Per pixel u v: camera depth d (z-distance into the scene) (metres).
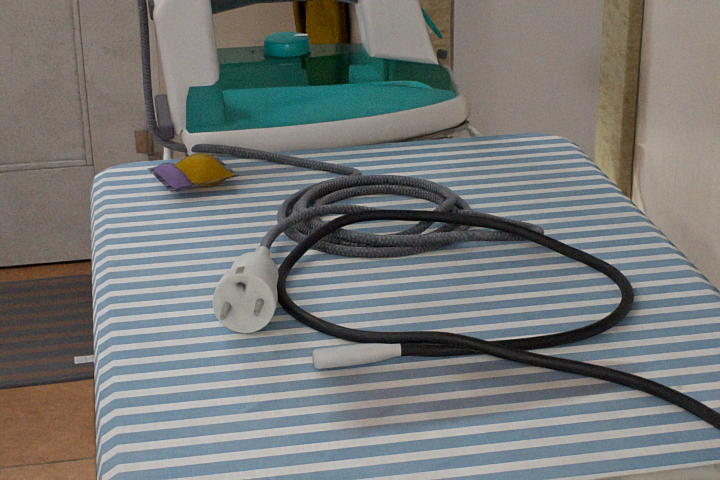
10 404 2.485
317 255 0.907
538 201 0.986
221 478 0.671
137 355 0.785
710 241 1.149
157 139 1.104
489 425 0.712
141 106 2.920
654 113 1.245
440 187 0.976
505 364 0.770
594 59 2.491
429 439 0.700
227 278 0.795
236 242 0.928
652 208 1.269
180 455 0.690
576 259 0.887
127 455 0.690
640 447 0.691
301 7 2.813
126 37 2.858
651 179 1.266
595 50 2.484
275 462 0.683
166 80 1.083
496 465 0.678
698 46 1.140
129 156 2.958
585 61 2.489
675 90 1.194
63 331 2.728
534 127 2.522
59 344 2.679
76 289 2.902
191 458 0.687
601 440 0.697
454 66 2.449
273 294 0.797
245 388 0.750
